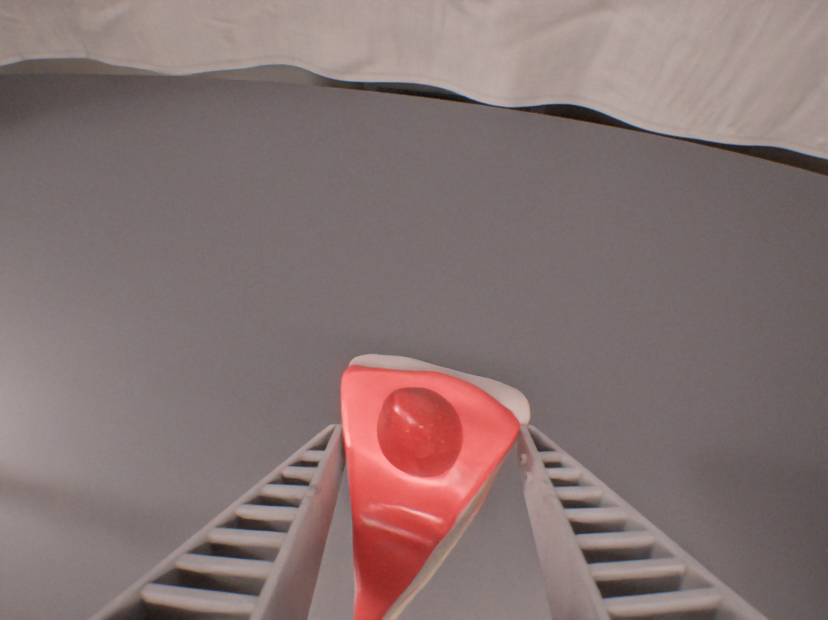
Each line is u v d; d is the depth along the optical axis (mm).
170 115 480
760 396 367
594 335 388
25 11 463
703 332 389
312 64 491
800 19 339
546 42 419
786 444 351
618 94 455
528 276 408
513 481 345
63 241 422
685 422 360
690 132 466
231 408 365
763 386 370
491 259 414
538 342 386
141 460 348
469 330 390
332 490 147
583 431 359
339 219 429
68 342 384
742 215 435
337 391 371
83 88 501
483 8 394
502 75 450
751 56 379
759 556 319
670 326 391
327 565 323
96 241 422
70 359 378
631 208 436
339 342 386
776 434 355
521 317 394
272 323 392
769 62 381
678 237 425
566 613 99
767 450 350
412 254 416
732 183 450
